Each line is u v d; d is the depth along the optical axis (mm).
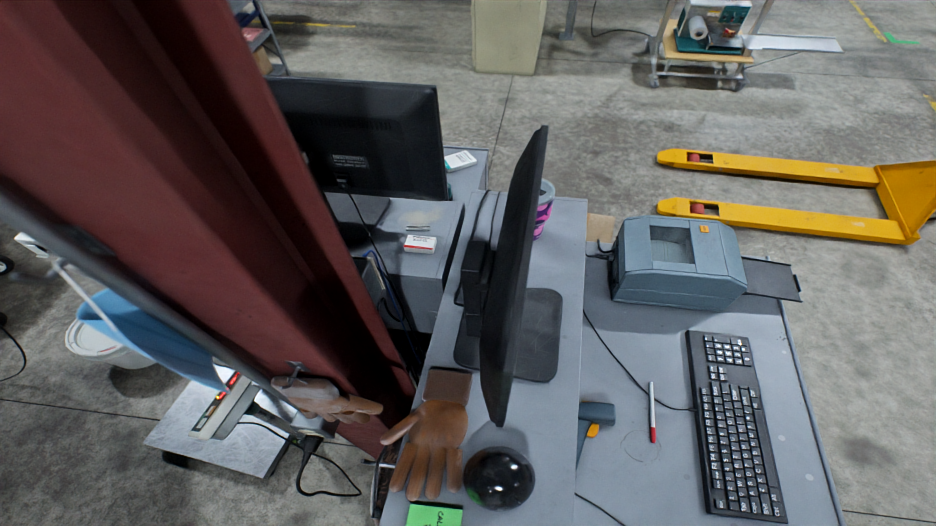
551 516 711
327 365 612
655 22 4358
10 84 230
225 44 353
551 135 3247
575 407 820
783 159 2953
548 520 708
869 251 2553
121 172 284
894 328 2243
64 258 355
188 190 424
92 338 1981
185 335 496
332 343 818
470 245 697
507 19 3372
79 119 246
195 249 363
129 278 432
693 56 3377
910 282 2417
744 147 3147
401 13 4519
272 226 568
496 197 1165
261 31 3379
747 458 918
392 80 3729
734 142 3183
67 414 1999
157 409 2011
